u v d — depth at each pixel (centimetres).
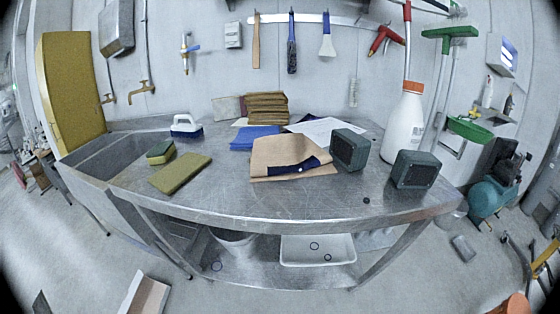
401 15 47.1
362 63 62.3
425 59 55.0
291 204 24.8
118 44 49.1
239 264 65.8
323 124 61.7
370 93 68.5
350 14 52.0
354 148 29.7
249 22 56.9
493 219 59.8
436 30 33.9
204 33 59.6
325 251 72.3
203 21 56.6
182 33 54.1
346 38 57.8
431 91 62.3
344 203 24.2
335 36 58.0
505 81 40.2
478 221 64.9
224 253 70.9
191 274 69.3
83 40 44.2
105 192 28.5
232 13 55.2
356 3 48.8
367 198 24.2
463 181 90.4
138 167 33.0
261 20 56.4
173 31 58.0
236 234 83.1
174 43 61.2
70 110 48.9
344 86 68.5
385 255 41.0
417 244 77.6
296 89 71.3
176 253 45.8
